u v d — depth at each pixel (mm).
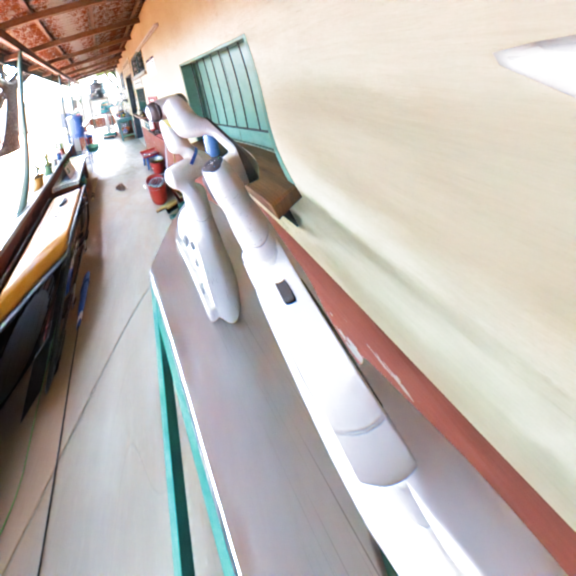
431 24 374
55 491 868
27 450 936
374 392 213
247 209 277
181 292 488
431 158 409
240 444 393
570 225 371
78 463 872
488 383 487
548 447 472
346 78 449
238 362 427
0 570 854
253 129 859
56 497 862
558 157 356
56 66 3685
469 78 367
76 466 871
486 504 210
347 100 456
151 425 851
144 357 924
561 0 334
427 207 436
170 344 455
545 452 477
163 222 1325
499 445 514
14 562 848
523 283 411
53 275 1083
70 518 836
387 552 256
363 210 504
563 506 490
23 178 1285
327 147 513
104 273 1155
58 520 844
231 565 372
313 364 215
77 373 973
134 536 789
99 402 911
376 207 485
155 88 2456
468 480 214
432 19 373
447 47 370
